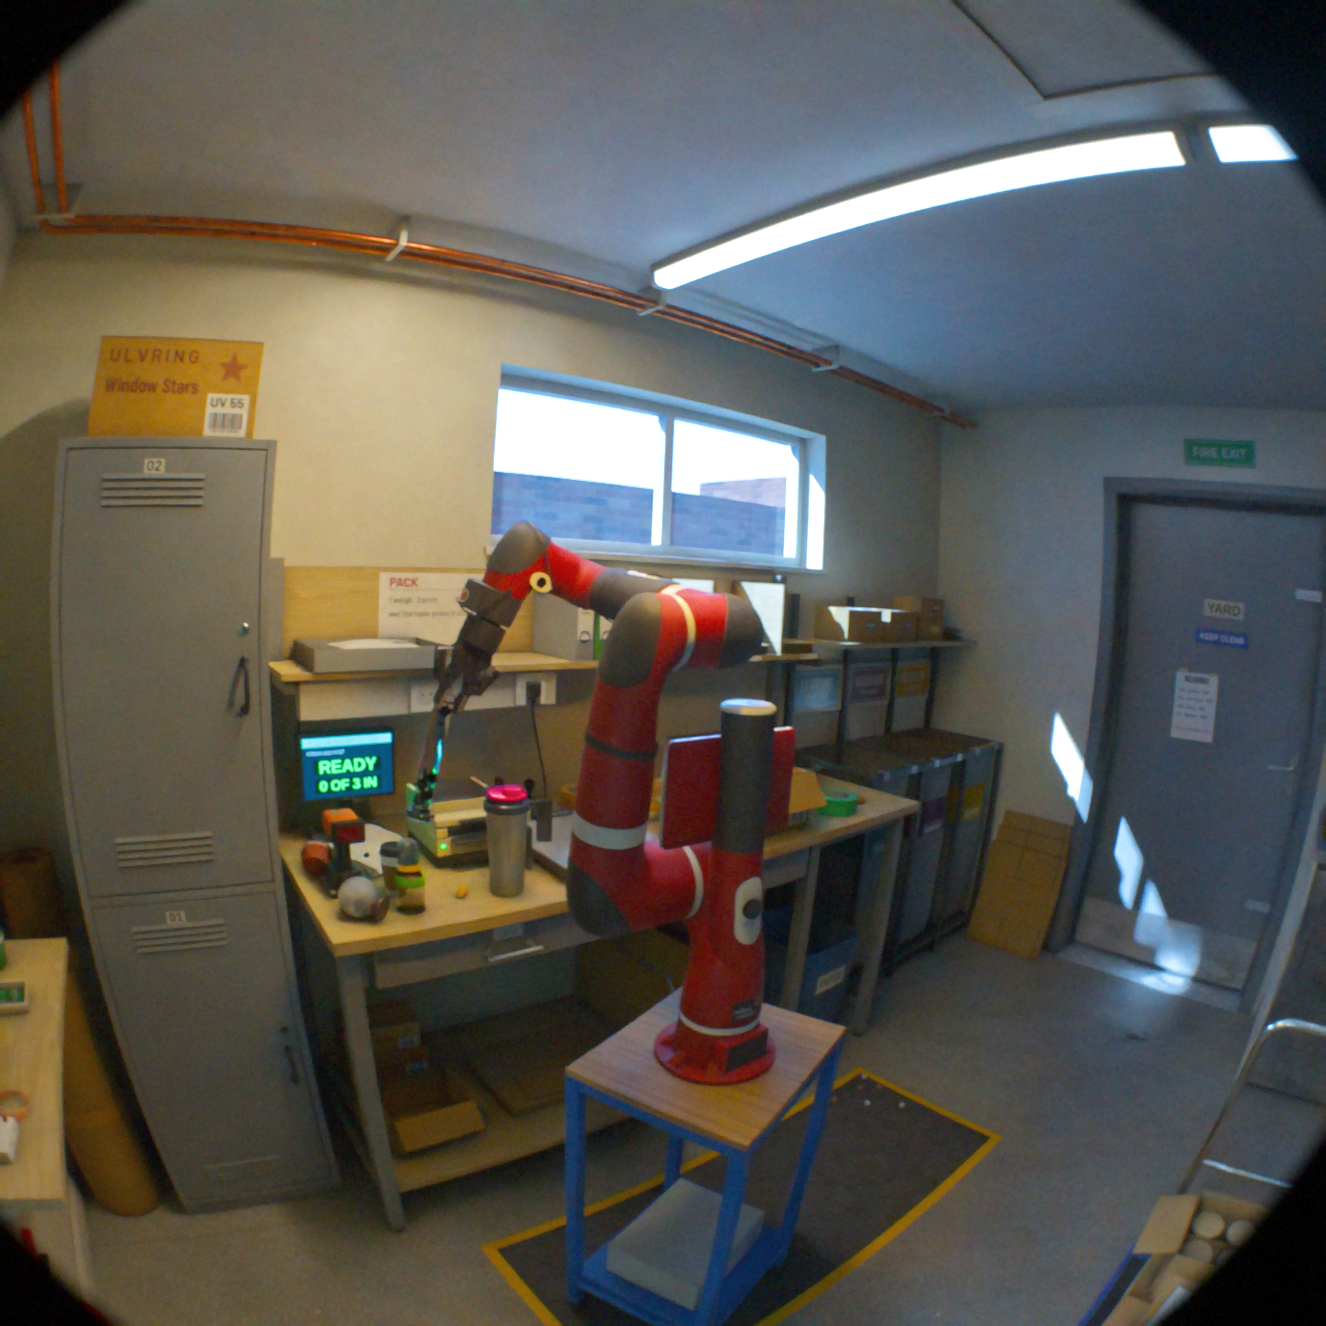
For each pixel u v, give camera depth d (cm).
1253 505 219.1
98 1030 120.7
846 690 302.2
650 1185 166.1
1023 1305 105.4
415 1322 109.7
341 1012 181.6
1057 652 293.0
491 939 145.1
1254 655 226.6
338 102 99.9
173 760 122.3
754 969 112.0
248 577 127.7
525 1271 131.1
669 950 196.3
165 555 117.2
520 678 188.4
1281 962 164.5
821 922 249.1
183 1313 91.0
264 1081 136.4
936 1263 127.4
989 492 315.9
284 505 171.5
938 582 342.9
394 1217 137.4
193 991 126.4
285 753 173.3
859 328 227.8
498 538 219.8
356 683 164.2
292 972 139.9
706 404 246.1
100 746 113.0
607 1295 114.4
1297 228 84.1
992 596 319.0
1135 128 79.6
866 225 150.6
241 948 132.8
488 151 125.8
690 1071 110.7
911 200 123.7
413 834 174.4
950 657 339.4
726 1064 109.3
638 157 129.2
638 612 97.1
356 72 91.0
